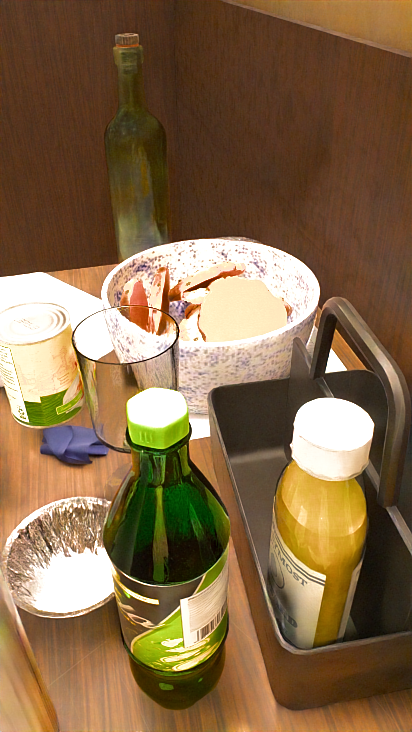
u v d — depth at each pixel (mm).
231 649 387
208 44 1223
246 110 1036
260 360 515
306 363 431
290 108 834
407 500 451
